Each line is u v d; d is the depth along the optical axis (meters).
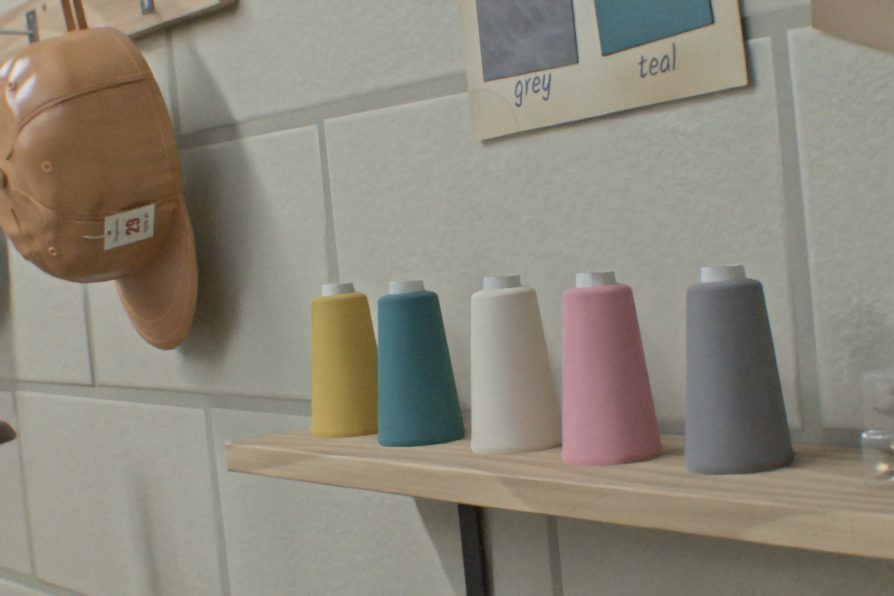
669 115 0.915
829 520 0.679
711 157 0.893
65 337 1.622
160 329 1.355
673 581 0.952
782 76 0.846
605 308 0.853
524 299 0.931
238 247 1.321
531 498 0.839
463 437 1.011
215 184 1.341
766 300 0.872
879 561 0.826
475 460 0.913
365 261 1.175
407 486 0.929
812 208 0.839
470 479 0.880
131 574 1.560
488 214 1.056
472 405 0.946
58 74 1.256
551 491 0.826
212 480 1.405
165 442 1.469
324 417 1.071
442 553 1.139
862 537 0.666
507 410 0.925
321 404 1.073
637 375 0.857
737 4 0.859
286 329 1.274
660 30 0.904
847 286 0.826
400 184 1.131
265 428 1.320
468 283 1.081
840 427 0.840
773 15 0.846
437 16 1.077
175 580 1.484
